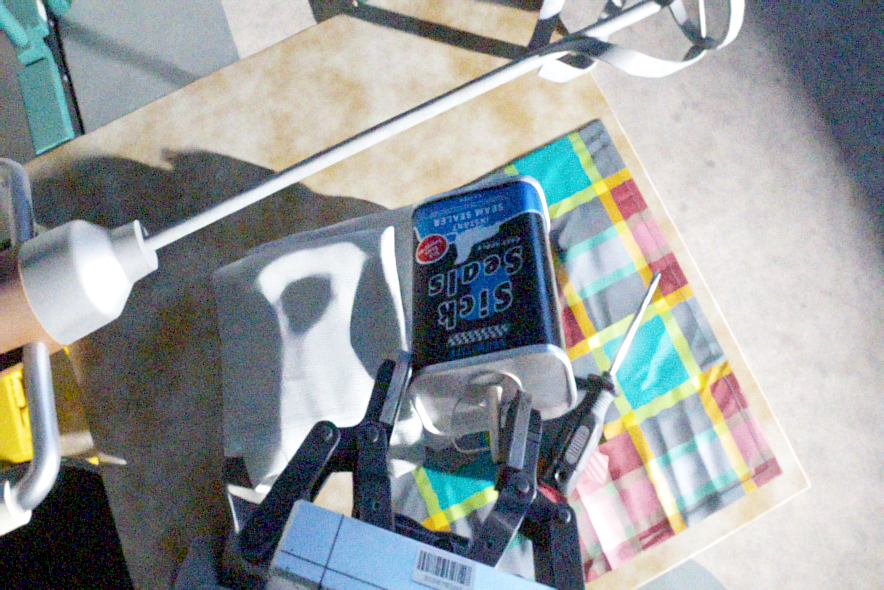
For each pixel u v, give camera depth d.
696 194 1.324
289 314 0.659
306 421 0.633
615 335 0.663
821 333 1.237
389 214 0.682
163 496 0.645
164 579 0.625
